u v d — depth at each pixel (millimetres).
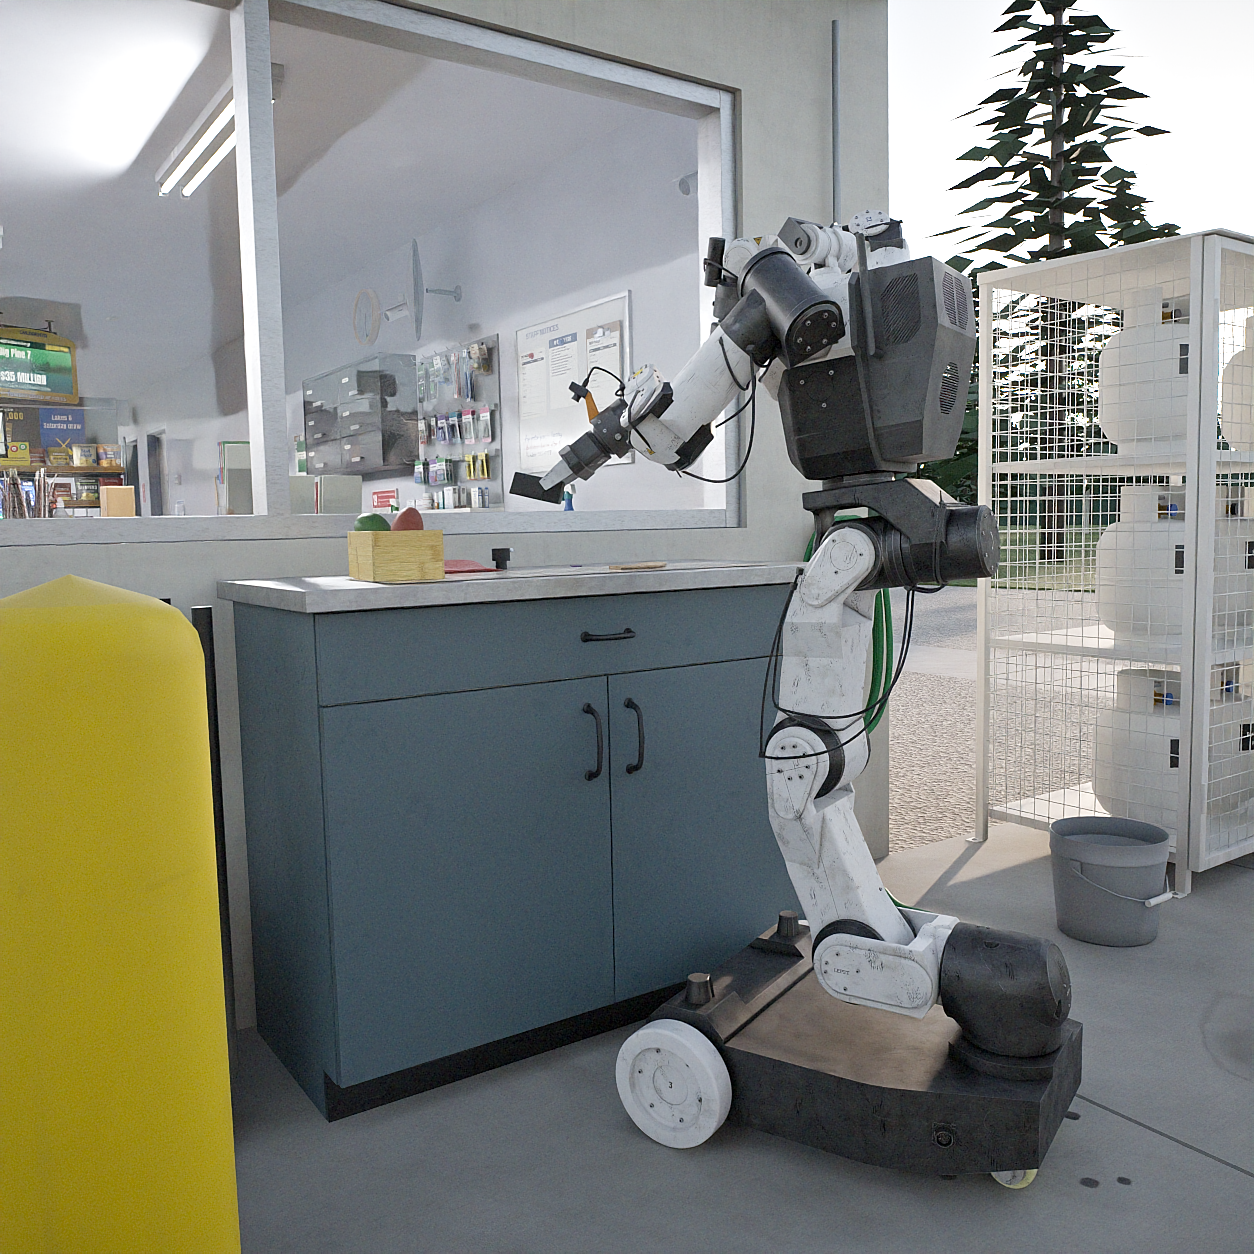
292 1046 2036
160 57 3289
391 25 2319
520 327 4620
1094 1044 2108
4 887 468
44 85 3469
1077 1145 1770
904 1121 1638
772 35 2874
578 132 4016
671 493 3861
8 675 458
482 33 2438
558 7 2513
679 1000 1858
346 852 1801
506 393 4797
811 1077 1703
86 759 469
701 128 2891
